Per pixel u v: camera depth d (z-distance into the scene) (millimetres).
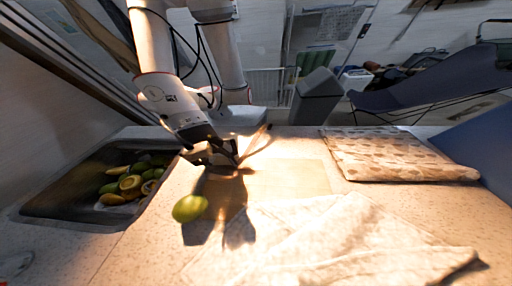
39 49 336
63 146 406
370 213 235
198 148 211
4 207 319
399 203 257
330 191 281
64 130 406
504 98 1772
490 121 258
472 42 1673
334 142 382
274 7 1054
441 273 179
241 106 833
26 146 344
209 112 716
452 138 315
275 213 250
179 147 477
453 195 259
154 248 235
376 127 415
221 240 233
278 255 204
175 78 240
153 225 263
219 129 485
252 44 1315
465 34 1605
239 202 280
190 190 313
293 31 1703
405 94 1348
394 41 1724
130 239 249
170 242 240
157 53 311
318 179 304
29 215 306
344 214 232
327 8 1164
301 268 188
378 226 229
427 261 190
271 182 308
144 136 490
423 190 271
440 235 217
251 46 1333
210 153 212
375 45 1781
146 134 499
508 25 1504
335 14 1134
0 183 313
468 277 182
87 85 442
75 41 1414
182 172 354
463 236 214
